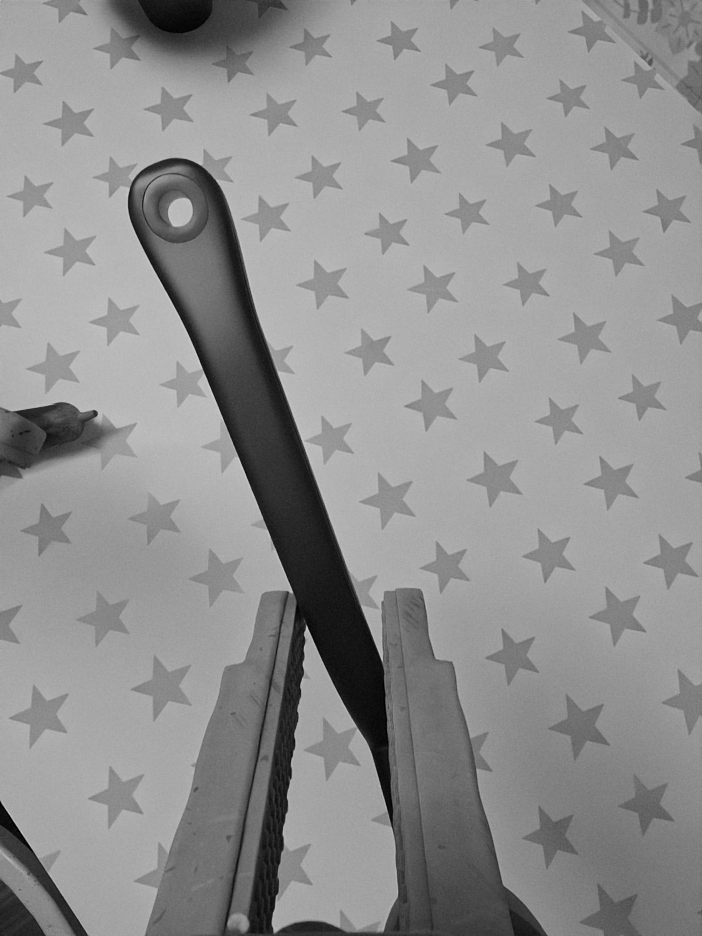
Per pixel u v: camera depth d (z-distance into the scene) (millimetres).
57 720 459
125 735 458
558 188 564
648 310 541
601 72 591
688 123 582
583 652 480
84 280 532
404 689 133
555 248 551
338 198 556
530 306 539
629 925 442
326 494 500
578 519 501
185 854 99
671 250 554
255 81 578
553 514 501
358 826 450
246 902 93
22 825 444
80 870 439
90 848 442
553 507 503
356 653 166
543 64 591
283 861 444
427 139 571
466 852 98
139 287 532
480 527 498
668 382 528
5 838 489
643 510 504
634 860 451
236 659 471
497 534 497
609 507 504
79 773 452
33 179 551
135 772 453
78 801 448
